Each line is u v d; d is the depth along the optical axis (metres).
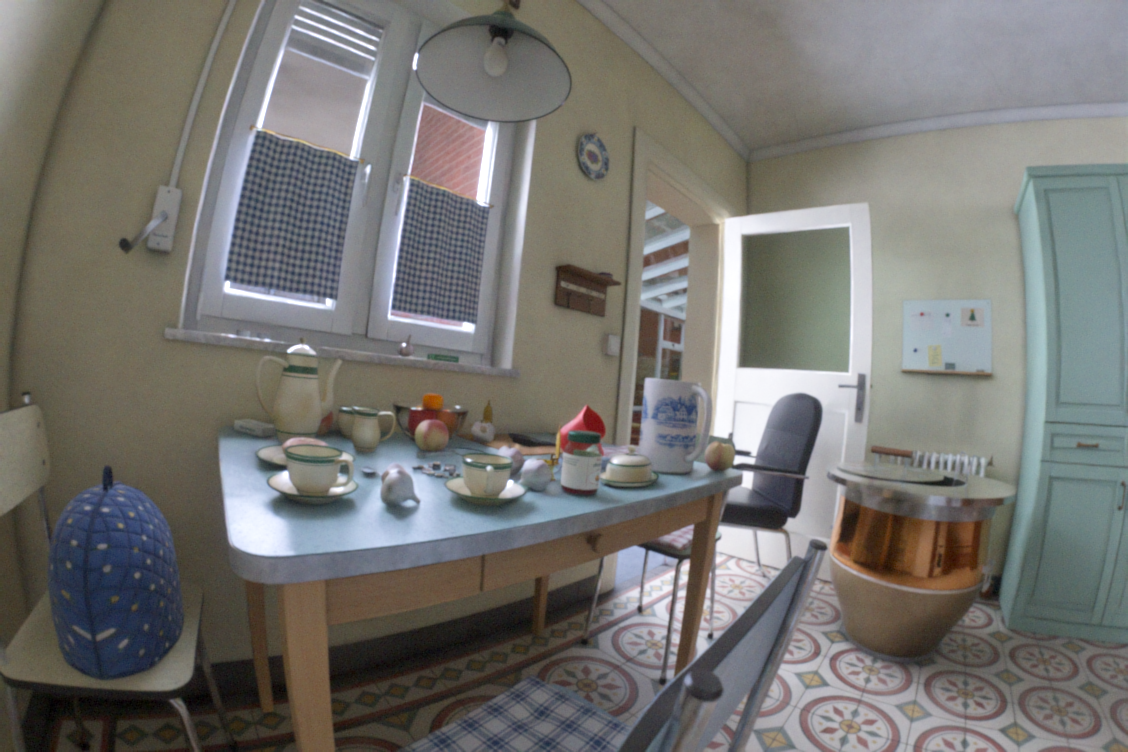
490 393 1.563
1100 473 1.044
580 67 1.838
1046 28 1.046
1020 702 0.803
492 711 0.555
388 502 0.595
